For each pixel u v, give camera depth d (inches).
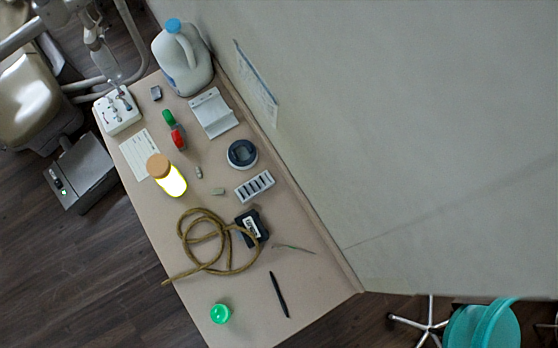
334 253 36.29
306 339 65.72
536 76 7.35
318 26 16.25
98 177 66.36
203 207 38.42
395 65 12.69
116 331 64.29
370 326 66.79
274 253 37.29
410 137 14.38
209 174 39.53
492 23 7.76
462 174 12.31
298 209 38.78
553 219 8.89
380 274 27.74
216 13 30.90
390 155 16.79
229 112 40.46
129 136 40.52
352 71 15.83
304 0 15.95
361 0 12.22
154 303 66.47
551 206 8.78
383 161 17.78
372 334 66.31
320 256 37.37
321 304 35.89
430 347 65.63
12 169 73.12
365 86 15.53
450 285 17.36
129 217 71.30
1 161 73.58
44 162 73.99
